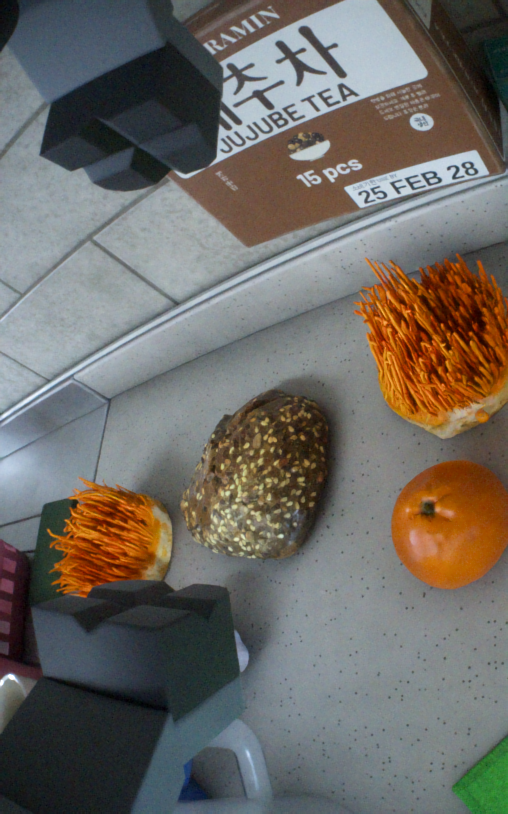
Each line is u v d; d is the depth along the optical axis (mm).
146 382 499
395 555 301
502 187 299
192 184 220
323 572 321
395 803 241
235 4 140
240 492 324
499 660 249
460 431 302
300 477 326
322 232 352
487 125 181
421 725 254
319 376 382
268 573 341
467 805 218
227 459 334
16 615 476
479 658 254
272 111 179
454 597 274
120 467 472
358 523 321
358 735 269
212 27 141
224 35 145
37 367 487
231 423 351
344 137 189
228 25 141
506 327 281
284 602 327
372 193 216
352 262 364
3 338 440
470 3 195
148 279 388
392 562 301
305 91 169
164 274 384
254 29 143
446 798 230
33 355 468
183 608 55
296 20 139
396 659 277
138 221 334
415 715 258
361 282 382
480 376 282
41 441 598
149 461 450
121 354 457
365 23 138
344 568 315
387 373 300
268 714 301
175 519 406
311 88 167
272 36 146
